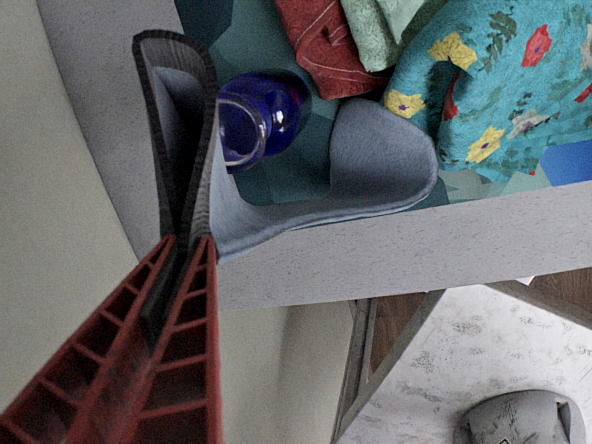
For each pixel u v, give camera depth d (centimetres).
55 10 31.7
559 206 27.9
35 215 31.1
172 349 7.4
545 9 17.3
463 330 45.6
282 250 36.3
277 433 66.9
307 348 88.0
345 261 35.0
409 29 21.6
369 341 85.0
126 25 30.8
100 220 38.3
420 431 55.0
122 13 30.4
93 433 5.7
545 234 29.1
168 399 6.9
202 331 7.7
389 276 34.5
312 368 89.0
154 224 38.9
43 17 32.3
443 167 26.3
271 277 37.9
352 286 36.0
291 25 23.5
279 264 37.0
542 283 118.3
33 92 32.0
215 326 7.8
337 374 107.0
